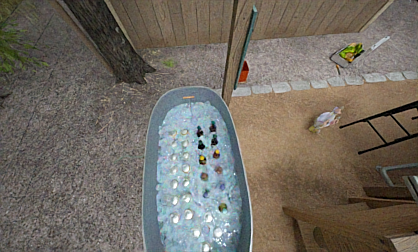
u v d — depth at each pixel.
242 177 0.845
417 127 1.719
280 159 1.553
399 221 0.701
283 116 1.779
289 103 1.862
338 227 0.767
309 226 1.165
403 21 2.635
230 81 1.211
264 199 1.388
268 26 2.200
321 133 1.683
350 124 1.597
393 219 0.735
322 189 1.427
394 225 0.665
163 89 1.955
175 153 1.019
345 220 0.810
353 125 1.729
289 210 1.234
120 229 1.285
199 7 1.856
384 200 1.104
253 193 1.410
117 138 1.648
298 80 2.028
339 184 1.447
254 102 1.867
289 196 1.400
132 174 1.484
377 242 0.590
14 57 1.615
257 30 2.238
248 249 0.664
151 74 2.070
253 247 1.232
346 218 0.840
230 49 0.926
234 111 1.808
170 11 1.858
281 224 1.302
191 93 1.107
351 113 1.800
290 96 1.909
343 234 0.742
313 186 1.439
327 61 2.191
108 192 1.412
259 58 2.215
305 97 1.903
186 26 2.054
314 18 2.173
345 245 0.746
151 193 0.846
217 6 1.872
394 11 2.773
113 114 1.787
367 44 2.360
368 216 0.826
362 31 2.466
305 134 1.678
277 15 2.066
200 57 2.221
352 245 0.708
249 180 1.461
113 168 1.510
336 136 1.667
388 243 0.546
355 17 2.236
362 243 0.658
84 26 1.331
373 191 1.346
